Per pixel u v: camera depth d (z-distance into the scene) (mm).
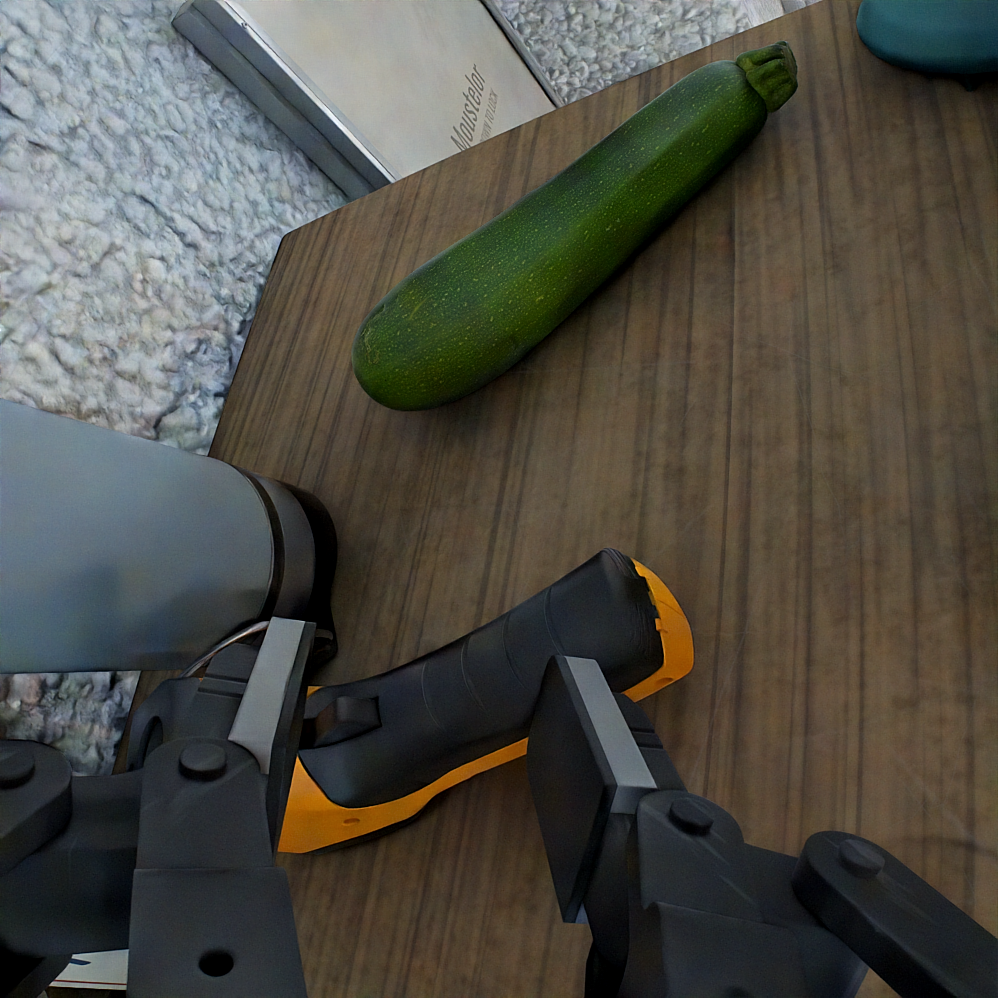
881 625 193
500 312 281
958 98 247
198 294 452
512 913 214
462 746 209
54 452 207
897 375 220
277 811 91
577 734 106
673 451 255
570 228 277
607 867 90
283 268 476
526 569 268
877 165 256
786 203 272
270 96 499
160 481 241
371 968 231
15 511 189
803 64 298
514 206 289
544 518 273
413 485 320
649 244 303
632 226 283
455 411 325
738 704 206
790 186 274
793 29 311
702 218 293
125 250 417
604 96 366
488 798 236
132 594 224
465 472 306
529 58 790
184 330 441
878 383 222
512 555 274
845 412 225
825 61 292
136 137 430
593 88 889
